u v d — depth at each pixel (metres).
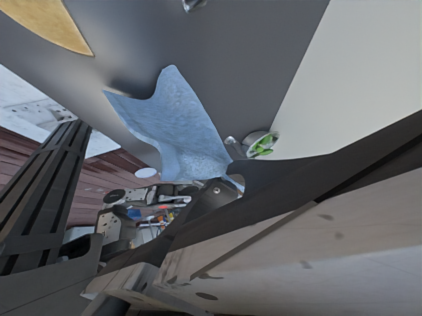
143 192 0.330
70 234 1.618
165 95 0.209
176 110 0.164
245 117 0.502
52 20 0.139
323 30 0.326
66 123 0.400
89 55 0.174
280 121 0.613
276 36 0.297
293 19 0.285
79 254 0.189
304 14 0.287
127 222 0.285
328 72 0.367
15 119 0.397
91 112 0.244
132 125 0.086
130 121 0.094
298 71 0.426
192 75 0.278
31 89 0.364
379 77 0.301
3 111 0.372
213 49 0.257
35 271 0.118
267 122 0.626
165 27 0.200
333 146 0.484
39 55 0.166
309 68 0.397
